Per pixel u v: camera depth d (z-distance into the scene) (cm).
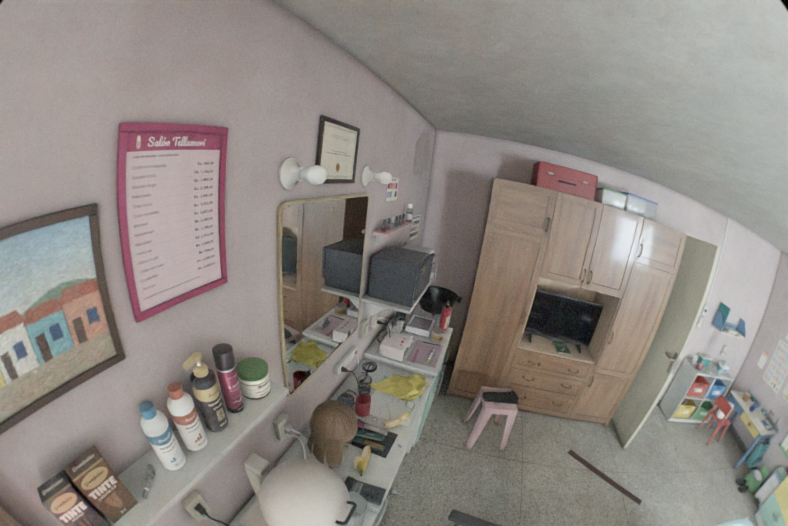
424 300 263.4
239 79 55.5
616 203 185.7
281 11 56.3
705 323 204.2
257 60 57.8
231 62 50.8
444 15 59.1
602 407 222.7
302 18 64.0
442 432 229.8
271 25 56.0
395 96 150.0
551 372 231.6
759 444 98.7
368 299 172.2
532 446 213.3
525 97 115.4
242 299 79.3
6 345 15.6
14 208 16.2
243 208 71.9
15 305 18.0
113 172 34.5
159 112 39.5
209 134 53.2
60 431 25.0
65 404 27.5
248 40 52.0
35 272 22.0
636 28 33.6
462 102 150.2
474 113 170.8
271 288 91.8
